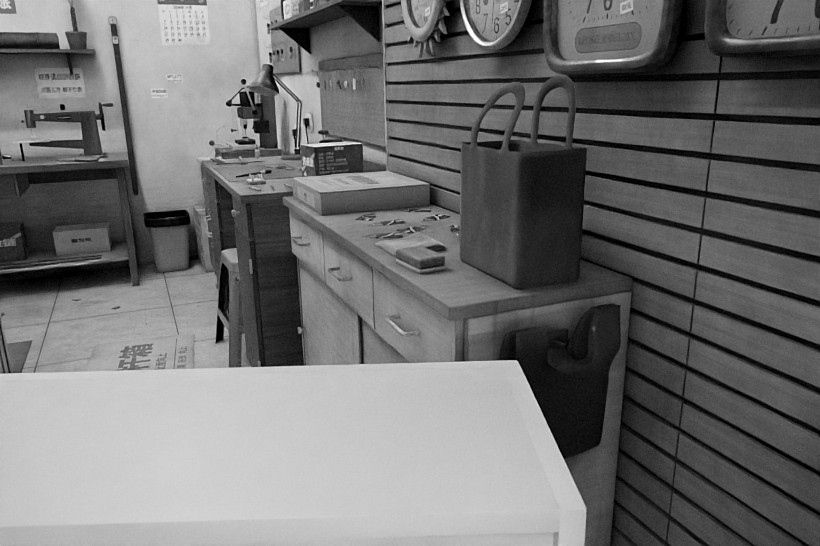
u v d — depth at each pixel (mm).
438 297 1114
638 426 1249
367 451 719
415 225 1682
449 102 1801
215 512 620
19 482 673
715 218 1022
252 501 636
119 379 907
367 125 2554
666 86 1080
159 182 4330
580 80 1293
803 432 928
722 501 1081
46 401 847
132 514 619
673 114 1085
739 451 1036
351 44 2658
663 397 1177
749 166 954
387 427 768
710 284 1047
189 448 731
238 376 910
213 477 676
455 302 1087
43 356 2931
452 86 1772
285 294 2347
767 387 973
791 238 907
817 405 903
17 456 721
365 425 773
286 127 3907
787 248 915
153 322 3332
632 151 1172
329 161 2383
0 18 3768
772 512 993
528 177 1089
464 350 1111
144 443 743
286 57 3621
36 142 3668
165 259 4202
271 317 2348
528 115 1458
